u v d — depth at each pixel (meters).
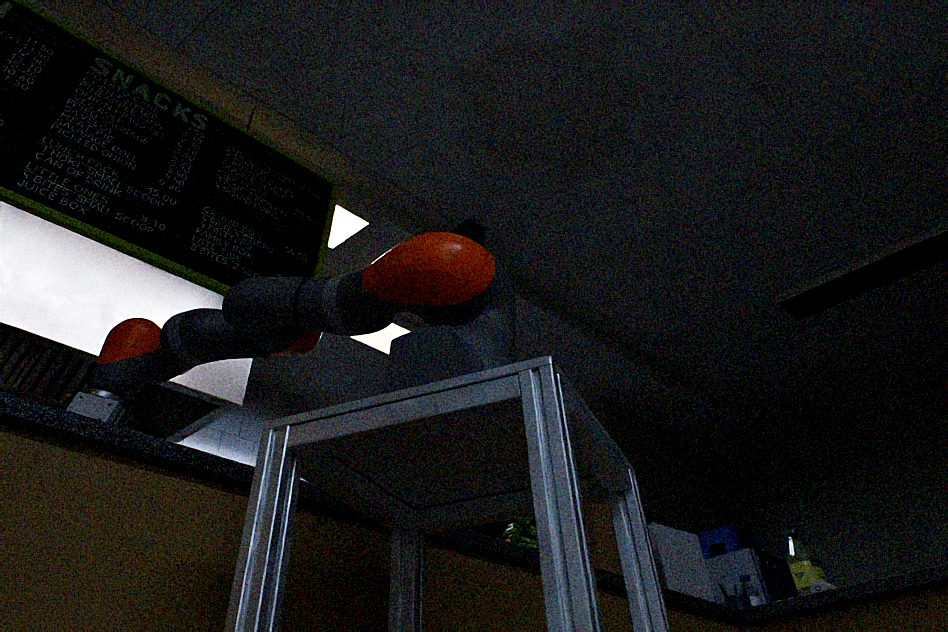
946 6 2.835
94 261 3.155
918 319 4.564
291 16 2.757
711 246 3.922
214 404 3.469
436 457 1.044
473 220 3.686
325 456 1.005
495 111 3.149
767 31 2.891
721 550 4.700
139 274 3.285
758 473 5.433
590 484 1.108
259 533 0.856
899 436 4.909
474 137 3.259
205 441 4.130
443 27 2.819
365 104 3.092
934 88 3.140
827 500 5.003
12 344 3.369
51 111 2.274
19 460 0.932
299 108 3.095
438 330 1.037
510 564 1.477
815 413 5.382
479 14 2.782
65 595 0.885
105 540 0.953
